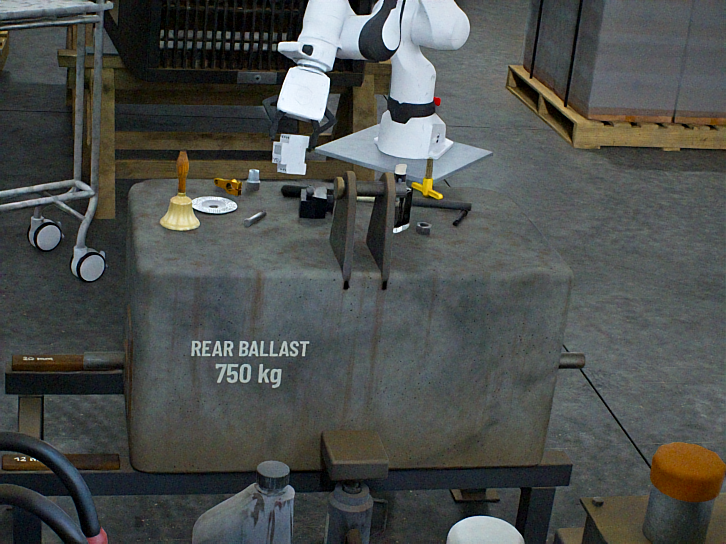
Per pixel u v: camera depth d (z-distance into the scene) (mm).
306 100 2946
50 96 6439
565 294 2858
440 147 3592
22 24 4169
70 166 5575
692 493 1423
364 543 2868
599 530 1483
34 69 6837
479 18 8974
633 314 4765
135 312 2711
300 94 2946
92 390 3237
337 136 5615
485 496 3560
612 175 6185
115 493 2853
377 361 2829
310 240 2876
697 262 5291
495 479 3029
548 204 5733
